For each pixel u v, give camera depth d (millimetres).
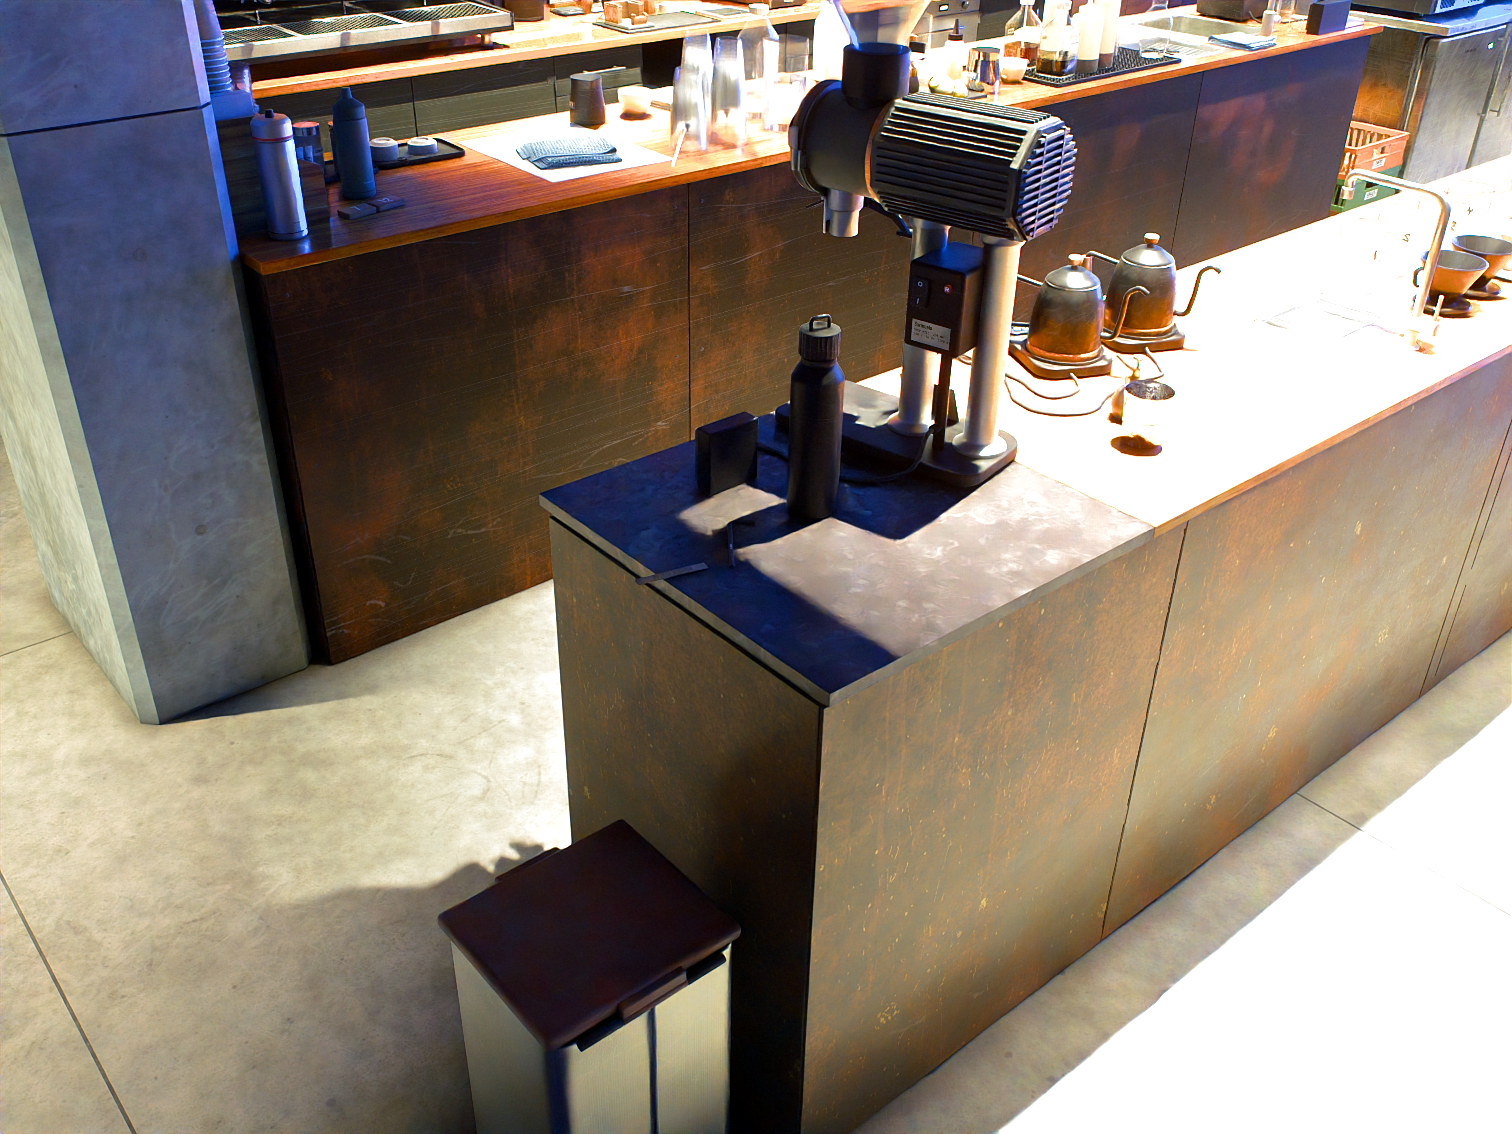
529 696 3034
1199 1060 2226
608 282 3178
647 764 1976
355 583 3067
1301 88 4765
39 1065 2188
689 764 1878
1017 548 1845
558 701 3020
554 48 4659
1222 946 2436
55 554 3068
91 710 2970
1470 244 2719
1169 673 2156
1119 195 4332
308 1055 2211
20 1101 2131
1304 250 2926
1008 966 2216
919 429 2078
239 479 2814
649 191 3147
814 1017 1871
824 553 1827
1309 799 2775
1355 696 2773
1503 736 2959
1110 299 2439
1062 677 1931
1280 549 2237
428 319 2912
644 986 1678
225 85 2663
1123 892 2404
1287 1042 2259
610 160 3202
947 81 3745
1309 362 2405
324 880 2545
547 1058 1635
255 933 2432
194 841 2628
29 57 2262
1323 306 2653
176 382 2646
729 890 1908
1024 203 1777
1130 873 2389
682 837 1966
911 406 2070
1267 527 2169
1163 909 2511
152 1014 2277
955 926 2034
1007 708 1866
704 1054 1828
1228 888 2558
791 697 1628
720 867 1906
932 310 1912
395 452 2994
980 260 1905
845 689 1578
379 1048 2225
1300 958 2414
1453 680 3132
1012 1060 2221
